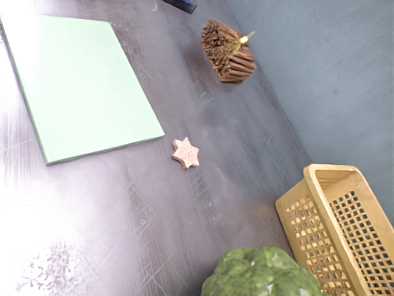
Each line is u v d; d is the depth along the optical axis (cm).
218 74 58.9
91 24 44.1
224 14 81.2
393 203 51.1
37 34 36.9
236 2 86.5
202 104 50.8
